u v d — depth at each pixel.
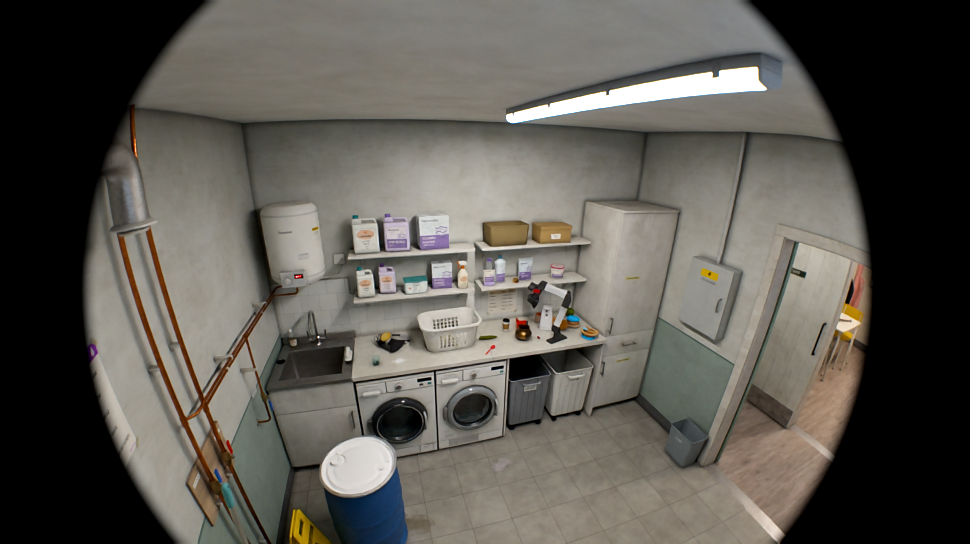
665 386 3.195
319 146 2.442
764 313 2.210
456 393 2.832
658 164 3.033
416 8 0.525
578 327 3.252
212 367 1.627
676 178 2.854
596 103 1.149
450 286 2.969
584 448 3.031
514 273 3.273
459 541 2.239
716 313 2.495
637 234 2.815
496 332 3.142
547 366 3.267
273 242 2.238
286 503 2.371
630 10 0.496
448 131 2.656
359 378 2.502
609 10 0.505
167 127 1.304
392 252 2.687
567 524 2.354
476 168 2.820
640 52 0.718
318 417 2.549
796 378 2.988
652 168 3.111
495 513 2.446
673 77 0.807
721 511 2.346
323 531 2.250
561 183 3.074
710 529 2.219
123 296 1.009
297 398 2.444
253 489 1.872
